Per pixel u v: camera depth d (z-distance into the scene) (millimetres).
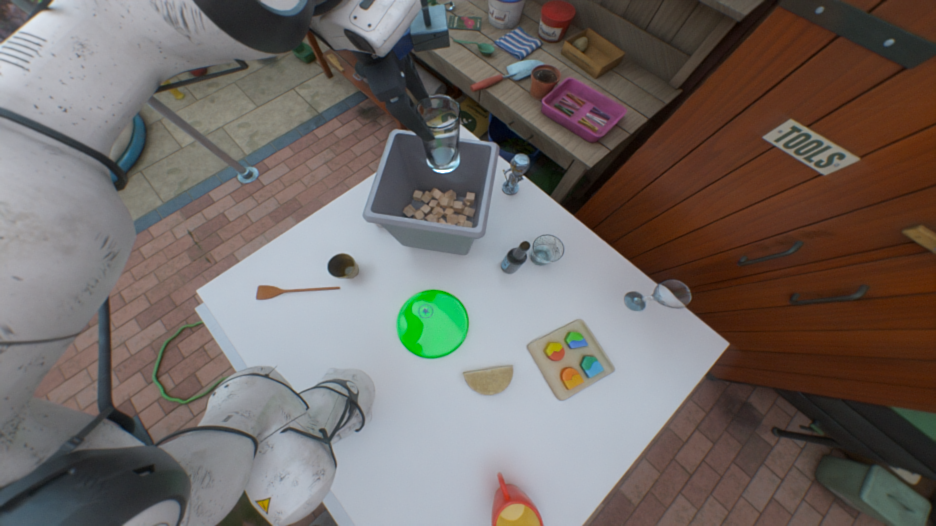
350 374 749
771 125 545
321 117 2085
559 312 848
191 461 289
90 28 201
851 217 553
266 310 844
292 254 903
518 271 890
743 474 1368
